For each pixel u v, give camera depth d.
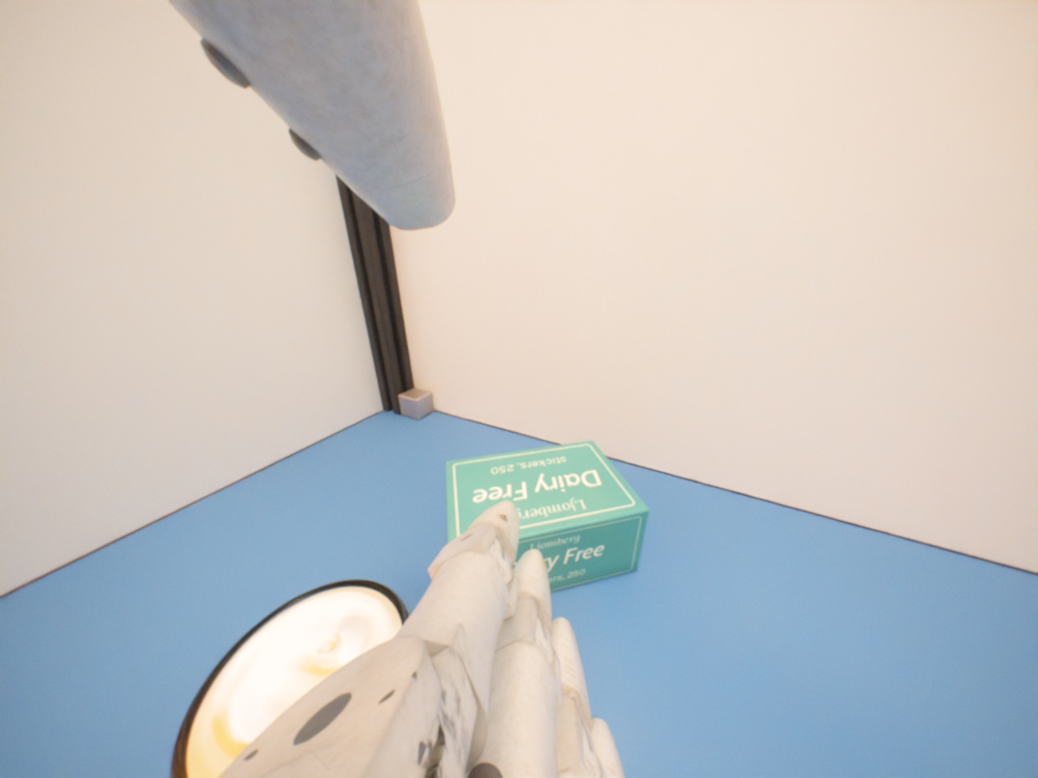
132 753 0.125
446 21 0.236
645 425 0.278
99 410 0.201
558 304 0.275
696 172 0.202
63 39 0.168
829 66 0.163
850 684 0.146
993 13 0.138
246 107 0.236
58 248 0.178
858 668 0.152
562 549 0.172
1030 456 0.180
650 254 0.230
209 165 0.224
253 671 0.122
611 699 0.141
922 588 0.188
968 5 0.140
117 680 0.147
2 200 0.162
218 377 0.250
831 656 0.156
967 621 0.171
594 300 0.260
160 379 0.222
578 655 0.089
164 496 0.235
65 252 0.180
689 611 0.176
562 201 0.244
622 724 0.133
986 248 0.162
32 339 0.176
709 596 0.183
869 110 0.163
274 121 0.252
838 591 0.186
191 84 0.210
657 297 0.238
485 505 0.180
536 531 0.163
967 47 0.144
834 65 0.163
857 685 0.146
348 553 0.209
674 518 0.237
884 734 0.131
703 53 0.182
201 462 0.250
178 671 0.150
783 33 0.166
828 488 0.232
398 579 0.192
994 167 0.152
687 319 0.234
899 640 0.163
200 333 0.236
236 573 0.195
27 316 0.173
